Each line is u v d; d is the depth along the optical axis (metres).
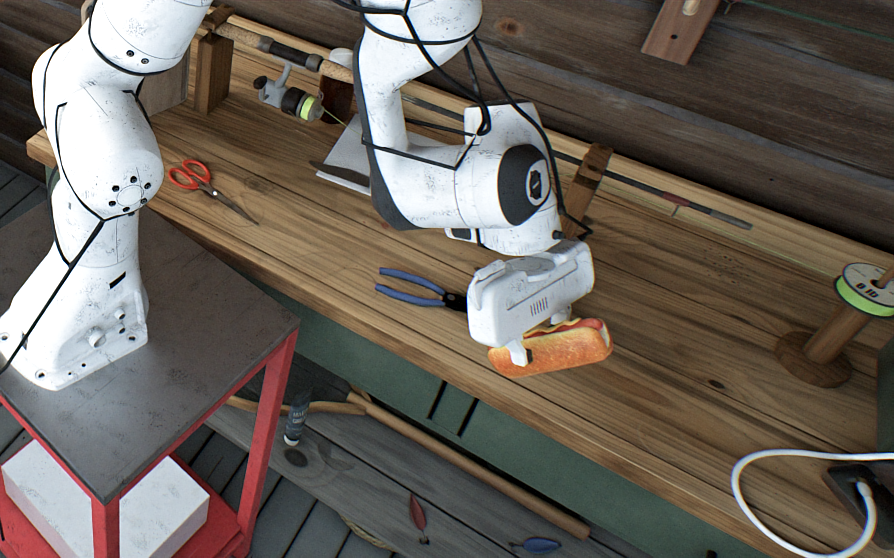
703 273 1.225
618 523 1.082
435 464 1.583
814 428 1.030
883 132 1.104
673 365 1.105
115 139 0.854
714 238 1.278
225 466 1.840
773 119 1.181
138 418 1.024
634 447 1.016
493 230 0.976
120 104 0.897
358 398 1.667
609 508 1.078
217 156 1.454
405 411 1.248
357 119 1.518
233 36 1.433
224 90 1.560
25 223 1.289
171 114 1.548
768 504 0.958
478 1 0.803
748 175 1.239
